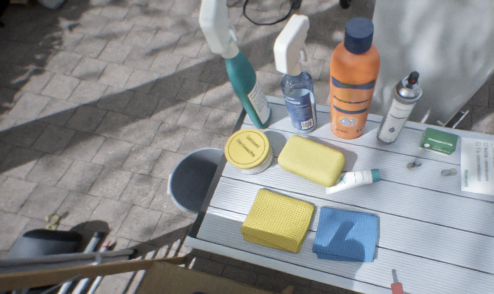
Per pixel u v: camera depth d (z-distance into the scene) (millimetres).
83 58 1300
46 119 1180
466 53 479
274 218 457
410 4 489
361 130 491
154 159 1093
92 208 1025
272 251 449
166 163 1084
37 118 1183
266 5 1399
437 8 460
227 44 343
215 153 841
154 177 1063
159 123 1157
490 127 1078
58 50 1321
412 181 483
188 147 1108
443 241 442
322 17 1352
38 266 610
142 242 969
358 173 463
